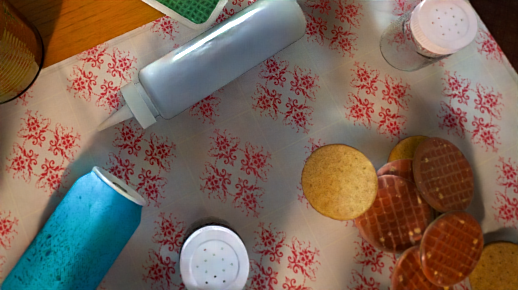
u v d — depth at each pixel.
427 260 0.370
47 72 0.439
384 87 0.441
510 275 0.391
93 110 0.430
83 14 0.456
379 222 0.392
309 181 0.409
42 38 0.449
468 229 0.382
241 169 0.418
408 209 0.390
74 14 0.456
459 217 0.378
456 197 0.389
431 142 0.402
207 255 0.320
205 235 0.323
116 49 0.446
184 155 0.421
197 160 0.420
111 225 0.345
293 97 0.437
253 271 0.395
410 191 0.392
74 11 0.457
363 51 0.451
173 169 0.417
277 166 0.419
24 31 0.394
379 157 0.423
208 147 0.423
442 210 0.380
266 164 0.420
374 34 0.456
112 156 0.419
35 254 0.340
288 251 0.400
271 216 0.408
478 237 0.386
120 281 0.391
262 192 0.413
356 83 0.442
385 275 0.396
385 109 0.436
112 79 0.438
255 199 0.411
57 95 0.433
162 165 0.418
